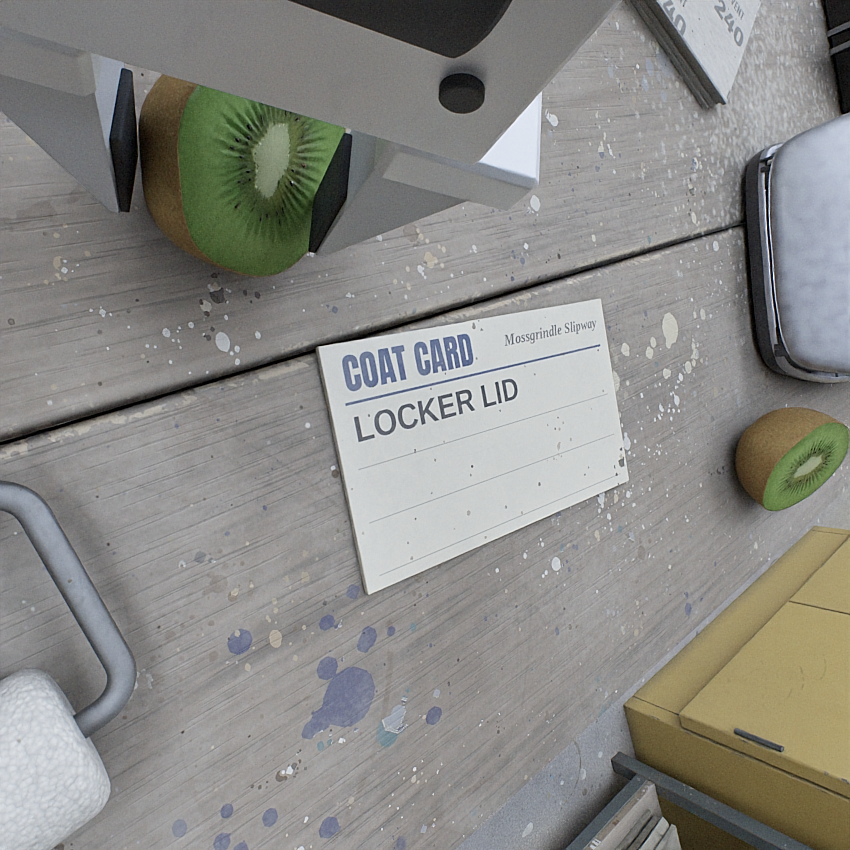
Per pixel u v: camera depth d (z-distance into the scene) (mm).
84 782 124
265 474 180
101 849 154
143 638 160
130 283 161
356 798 194
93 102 105
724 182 322
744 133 334
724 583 312
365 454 196
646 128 286
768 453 289
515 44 76
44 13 76
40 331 150
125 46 80
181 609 166
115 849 156
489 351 226
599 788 1579
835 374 358
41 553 133
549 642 242
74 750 124
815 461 302
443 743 213
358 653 195
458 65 80
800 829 1322
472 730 220
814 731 1341
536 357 239
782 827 1357
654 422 283
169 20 76
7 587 144
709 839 1542
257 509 178
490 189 116
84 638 153
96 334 157
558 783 1497
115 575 157
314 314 190
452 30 57
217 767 170
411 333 207
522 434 234
